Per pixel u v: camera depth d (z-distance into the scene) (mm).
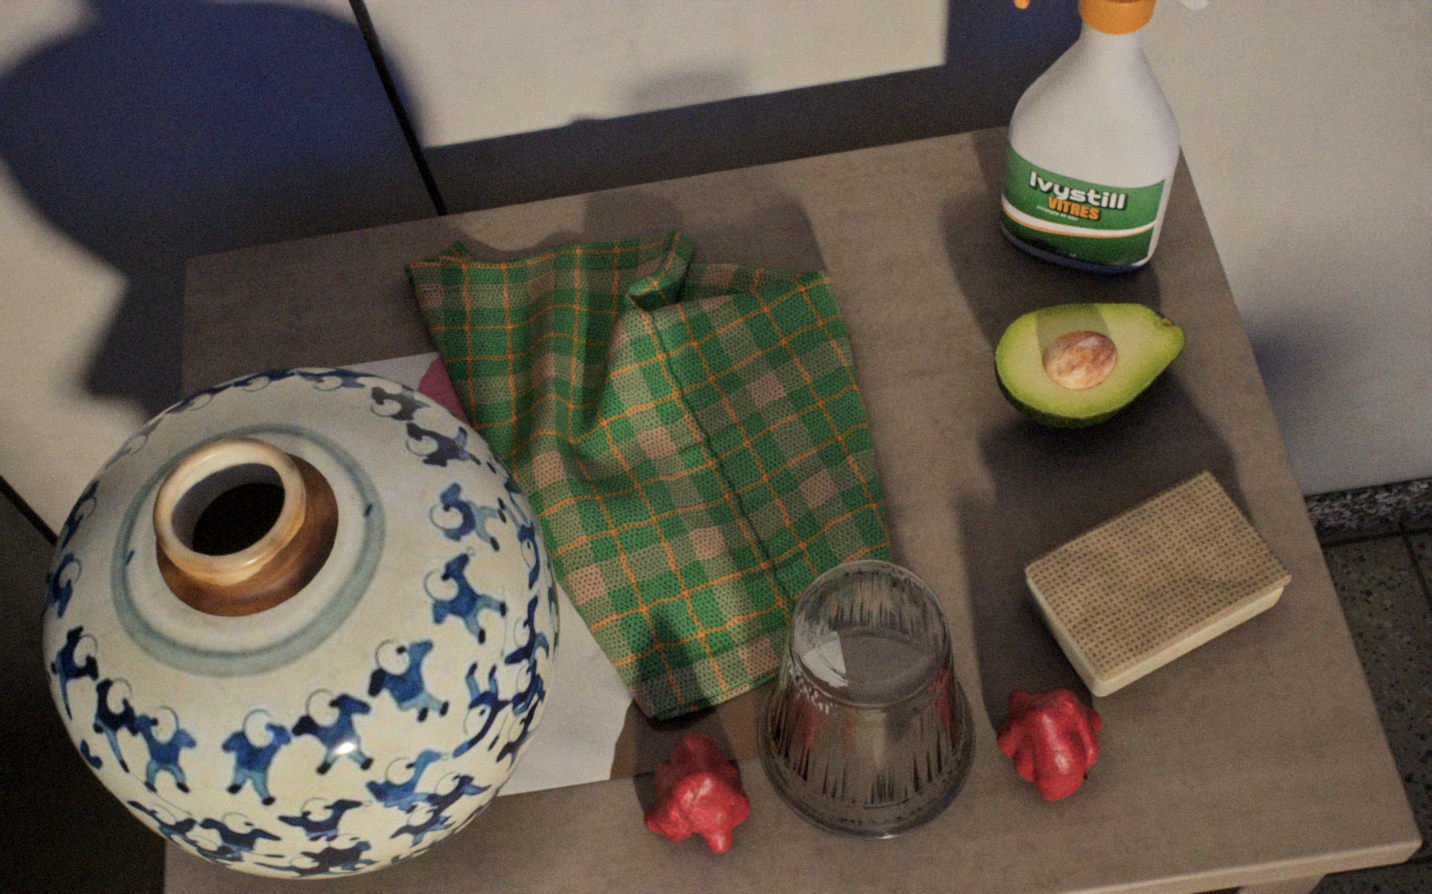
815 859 732
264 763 588
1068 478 810
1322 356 1316
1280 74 1020
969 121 1023
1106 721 749
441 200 988
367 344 891
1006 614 779
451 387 871
